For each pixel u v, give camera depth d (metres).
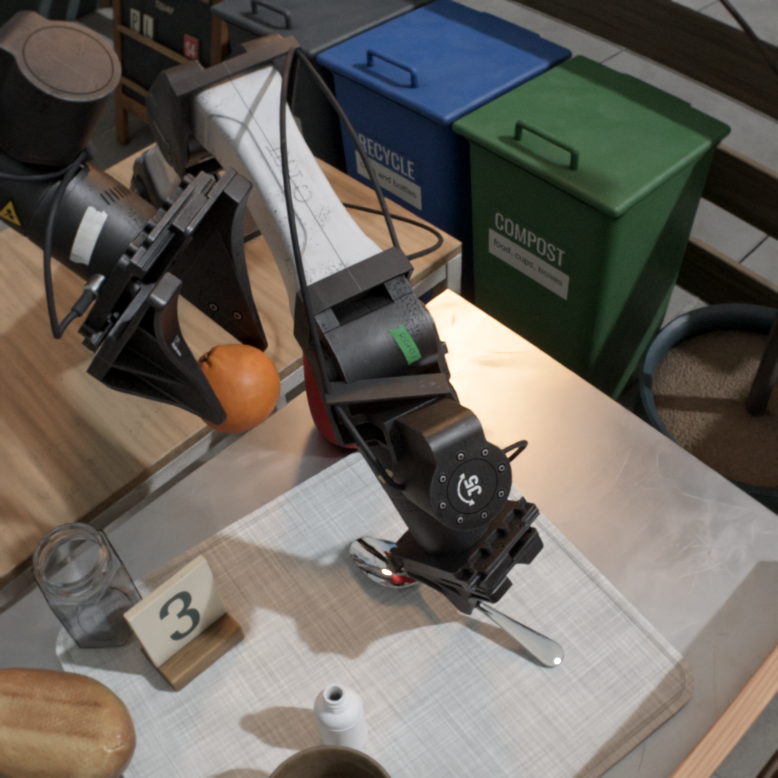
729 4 0.910
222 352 0.553
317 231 0.585
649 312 1.816
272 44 0.608
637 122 1.548
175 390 0.531
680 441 1.497
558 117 1.559
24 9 3.155
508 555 0.630
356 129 1.809
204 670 0.721
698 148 1.498
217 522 0.822
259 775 0.668
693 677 0.704
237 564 0.788
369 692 0.710
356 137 0.599
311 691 0.712
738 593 0.754
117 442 0.867
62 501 0.825
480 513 0.555
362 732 0.662
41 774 0.615
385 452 0.599
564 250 1.560
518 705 0.698
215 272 0.544
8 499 0.828
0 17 3.101
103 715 0.623
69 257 0.481
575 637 0.733
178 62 2.322
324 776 0.629
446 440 0.533
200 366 0.554
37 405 0.901
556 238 1.558
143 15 2.351
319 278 0.576
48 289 0.448
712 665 0.714
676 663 0.713
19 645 0.745
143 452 0.859
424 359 0.591
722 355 1.609
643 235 1.555
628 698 0.696
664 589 0.761
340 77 1.737
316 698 0.643
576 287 1.598
